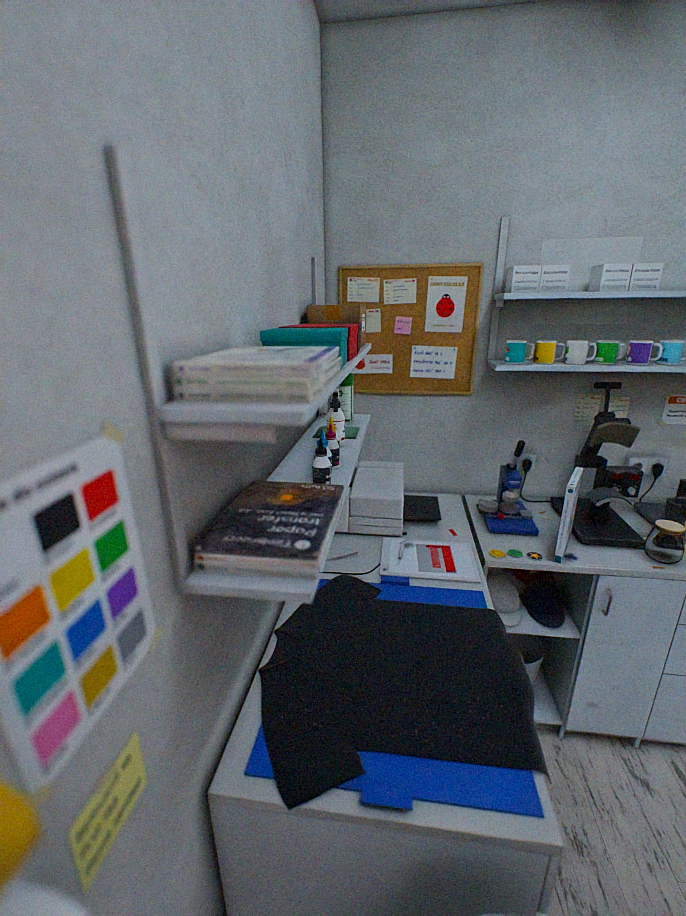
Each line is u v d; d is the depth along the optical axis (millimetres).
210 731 916
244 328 1024
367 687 1101
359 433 1620
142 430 635
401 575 1561
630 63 1619
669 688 1734
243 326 1017
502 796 856
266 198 1146
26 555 442
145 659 665
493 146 1762
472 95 1718
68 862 519
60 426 482
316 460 1095
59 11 459
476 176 1805
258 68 1052
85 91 500
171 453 689
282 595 722
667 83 1623
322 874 907
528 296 1728
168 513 700
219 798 873
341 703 1057
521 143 1746
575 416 2063
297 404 652
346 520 1844
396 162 1829
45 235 452
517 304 1941
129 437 605
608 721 1830
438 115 1755
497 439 2153
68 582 500
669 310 1865
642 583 1603
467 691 1086
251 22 996
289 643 1252
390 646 1233
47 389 462
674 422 2009
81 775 535
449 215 1865
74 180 489
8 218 410
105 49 530
